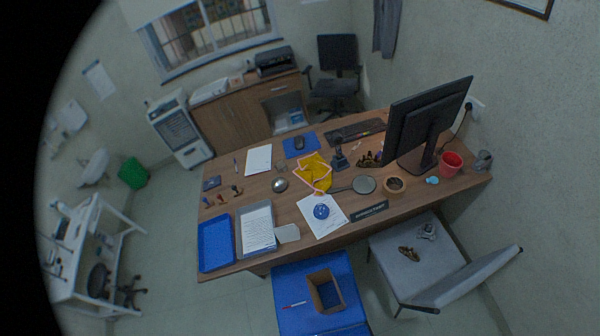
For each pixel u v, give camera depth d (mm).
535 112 623
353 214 813
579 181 525
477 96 887
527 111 658
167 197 1894
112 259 1232
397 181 924
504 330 1113
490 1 547
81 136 1081
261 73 1686
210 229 832
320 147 1090
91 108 1109
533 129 662
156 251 1522
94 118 1202
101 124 1308
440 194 909
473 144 1048
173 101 1460
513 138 779
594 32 270
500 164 907
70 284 562
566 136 529
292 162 1042
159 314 1196
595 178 457
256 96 1784
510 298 1038
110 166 1557
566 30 353
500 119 810
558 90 491
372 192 917
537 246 793
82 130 1090
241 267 740
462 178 959
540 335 803
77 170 1032
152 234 1626
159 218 1737
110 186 1529
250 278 1431
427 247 1083
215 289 1368
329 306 931
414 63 1246
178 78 1552
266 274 1452
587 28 284
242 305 1314
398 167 1002
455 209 1419
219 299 1326
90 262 1033
